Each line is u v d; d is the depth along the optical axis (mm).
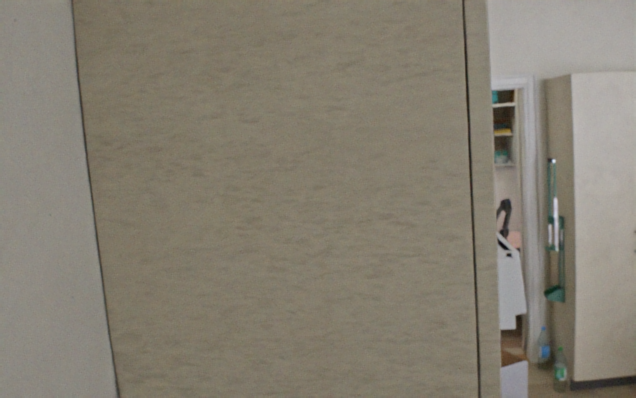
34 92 404
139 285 484
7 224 365
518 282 959
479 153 442
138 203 475
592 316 3640
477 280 456
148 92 461
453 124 439
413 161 446
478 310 459
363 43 438
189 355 488
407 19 433
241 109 455
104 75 463
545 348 4126
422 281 458
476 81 435
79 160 465
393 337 467
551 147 3978
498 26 4014
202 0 447
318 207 459
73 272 445
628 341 3636
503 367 3600
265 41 446
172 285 481
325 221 460
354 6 435
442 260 454
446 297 458
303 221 462
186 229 473
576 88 3466
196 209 470
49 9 425
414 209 451
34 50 405
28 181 392
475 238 451
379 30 436
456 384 467
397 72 439
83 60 464
